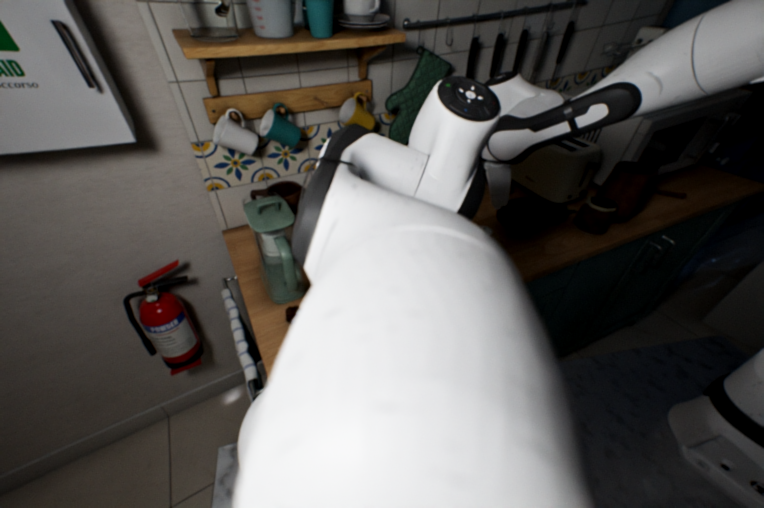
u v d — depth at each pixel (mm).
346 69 1092
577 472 87
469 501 73
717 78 540
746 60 515
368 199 208
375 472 75
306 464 80
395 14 1073
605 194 1240
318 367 96
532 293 1193
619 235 1220
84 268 1097
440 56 1213
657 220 1285
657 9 1560
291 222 842
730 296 1915
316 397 88
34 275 1054
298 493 79
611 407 803
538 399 93
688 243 1574
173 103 955
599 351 1883
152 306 1142
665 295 2189
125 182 1011
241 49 792
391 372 87
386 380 85
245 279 1037
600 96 601
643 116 1270
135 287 1198
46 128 775
